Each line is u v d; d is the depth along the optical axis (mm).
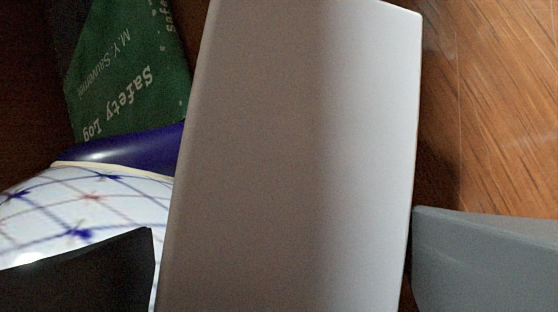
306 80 79
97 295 64
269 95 76
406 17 88
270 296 71
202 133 72
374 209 79
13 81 313
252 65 76
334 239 76
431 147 135
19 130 297
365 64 83
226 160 73
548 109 108
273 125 76
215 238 70
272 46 78
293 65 79
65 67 300
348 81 81
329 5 83
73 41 286
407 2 134
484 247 55
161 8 213
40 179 136
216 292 69
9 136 288
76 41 282
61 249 111
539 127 110
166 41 208
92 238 117
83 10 270
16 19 344
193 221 70
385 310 76
